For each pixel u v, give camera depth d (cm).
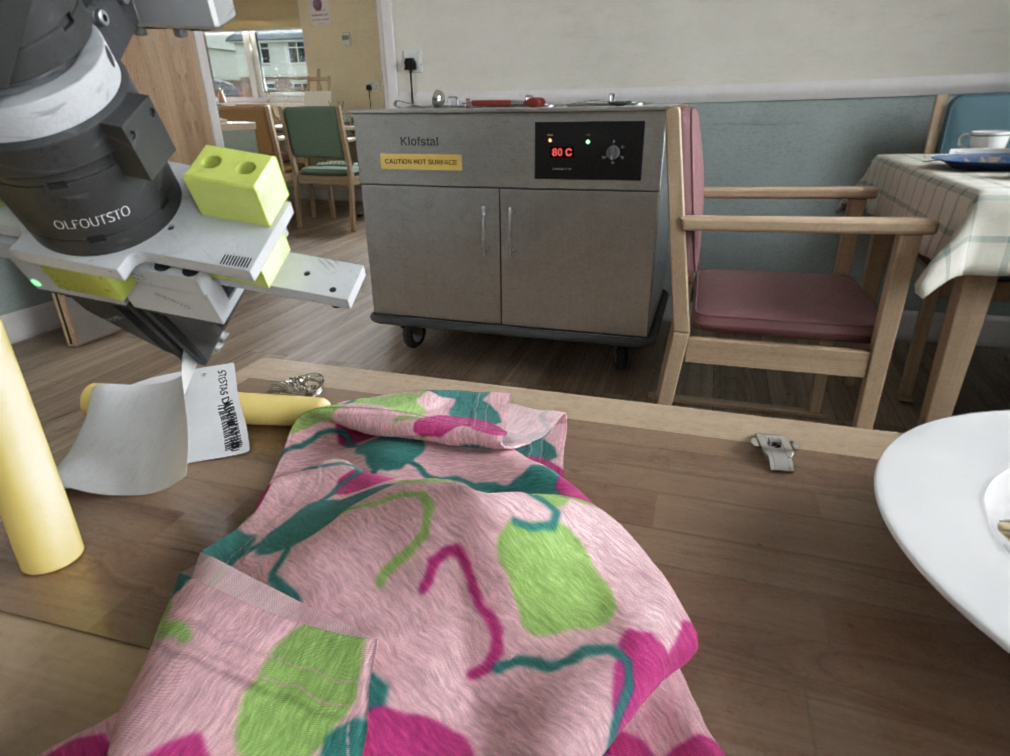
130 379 233.9
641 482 32.3
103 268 24.7
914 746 19.3
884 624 23.6
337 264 27.6
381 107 608.3
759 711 20.3
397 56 279.8
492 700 19.2
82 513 30.7
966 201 122.0
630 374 231.7
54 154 21.1
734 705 20.5
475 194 214.1
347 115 578.7
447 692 19.3
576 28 254.3
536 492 29.7
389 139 216.0
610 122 192.7
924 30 223.1
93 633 23.8
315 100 590.1
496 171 209.0
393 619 20.8
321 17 593.7
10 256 27.3
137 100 22.2
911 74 228.5
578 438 36.6
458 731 18.4
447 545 21.7
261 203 25.0
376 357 250.8
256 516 27.2
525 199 209.5
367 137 218.1
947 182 135.8
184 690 18.1
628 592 21.8
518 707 18.8
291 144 491.1
